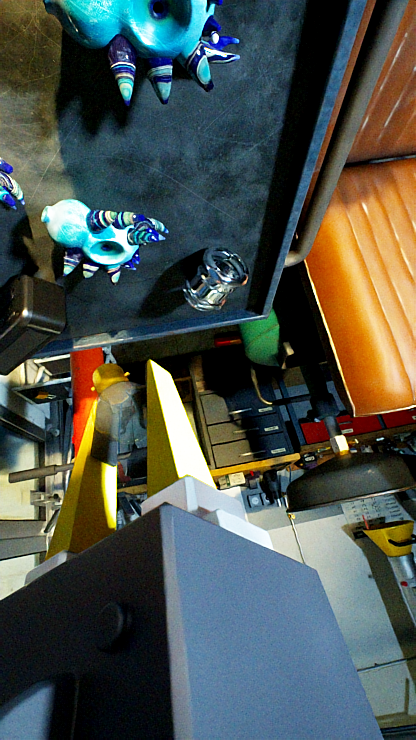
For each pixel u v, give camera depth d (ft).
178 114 0.900
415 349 2.293
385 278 2.431
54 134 0.887
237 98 0.893
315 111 0.916
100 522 0.387
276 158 1.069
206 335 7.866
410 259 2.501
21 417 5.352
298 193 1.132
